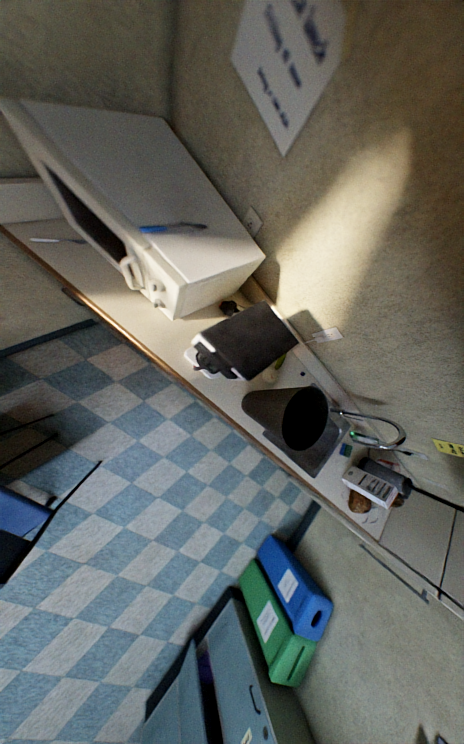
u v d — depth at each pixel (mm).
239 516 1624
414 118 261
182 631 1330
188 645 1327
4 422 1006
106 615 1138
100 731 1079
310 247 484
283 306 716
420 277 392
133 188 354
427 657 1016
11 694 935
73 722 1030
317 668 1156
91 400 1197
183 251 392
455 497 1046
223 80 348
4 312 739
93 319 1183
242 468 1681
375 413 892
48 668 1003
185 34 333
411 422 778
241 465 1679
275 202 453
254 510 1702
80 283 515
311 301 615
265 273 645
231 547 1563
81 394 1175
